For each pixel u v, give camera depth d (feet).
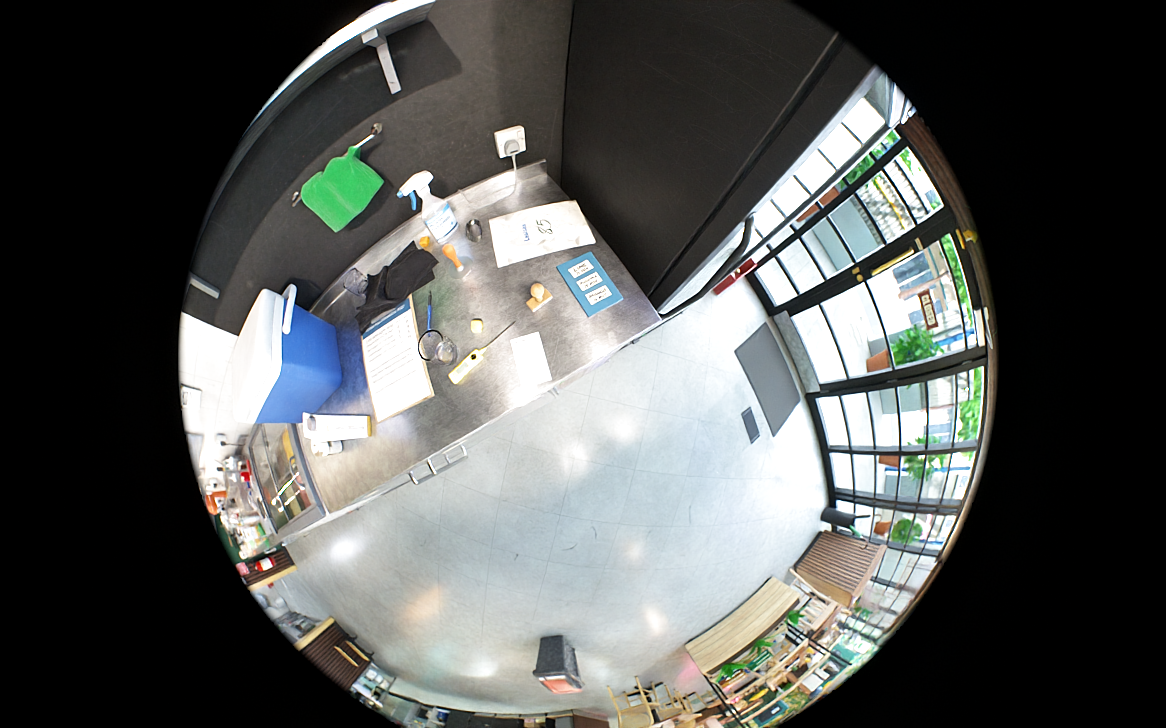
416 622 2.593
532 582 3.689
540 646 2.819
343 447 1.373
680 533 4.288
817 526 4.566
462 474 4.083
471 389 1.684
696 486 4.559
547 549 3.944
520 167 1.967
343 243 1.299
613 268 2.021
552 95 1.275
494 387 1.710
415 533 3.554
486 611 3.260
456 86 0.767
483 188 1.951
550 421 4.531
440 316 1.762
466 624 2.992
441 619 2.878
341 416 1.120
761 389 5.207
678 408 4.869
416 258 1.725
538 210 2.073
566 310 1.893
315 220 0.831
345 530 3.008
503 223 2.002
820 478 4.953
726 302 5.590
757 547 4.305
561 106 1.446
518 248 1.959
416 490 3.826
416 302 1.758
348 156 0.599
